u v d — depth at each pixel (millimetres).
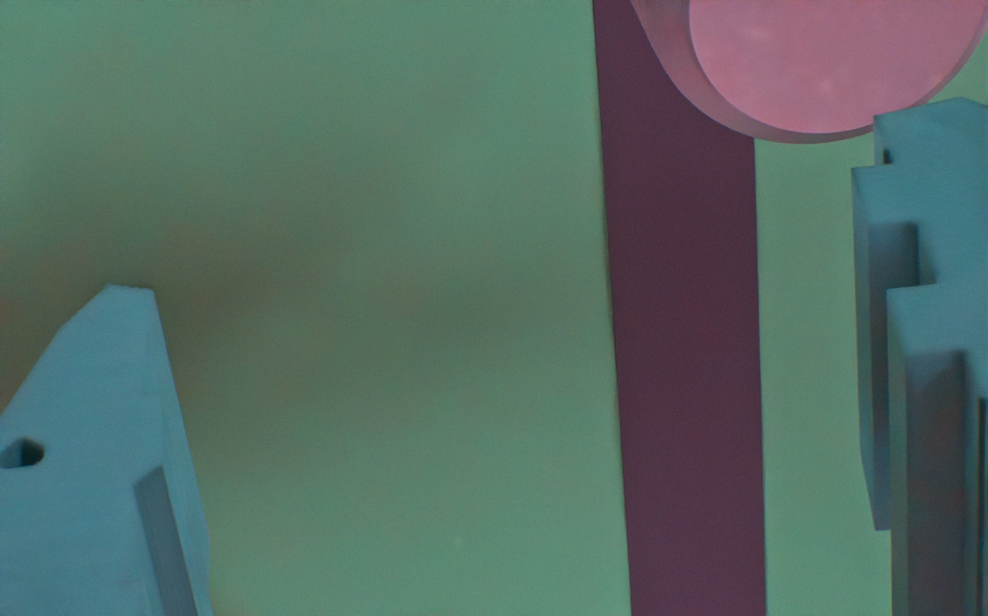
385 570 238
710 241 224
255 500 231
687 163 219
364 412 228
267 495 231
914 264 108
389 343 224
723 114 141
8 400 221
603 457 235
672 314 227
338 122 212
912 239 107
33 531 97
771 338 231
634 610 245
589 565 241
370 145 213
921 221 107
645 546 241
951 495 102
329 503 232
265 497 231
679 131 217
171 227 214
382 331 223
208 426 226
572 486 236
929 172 110
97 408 103
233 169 213
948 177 110
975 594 102
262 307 220
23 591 94
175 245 215
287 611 238
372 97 211
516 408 230
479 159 216
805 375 234
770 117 141
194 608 104
